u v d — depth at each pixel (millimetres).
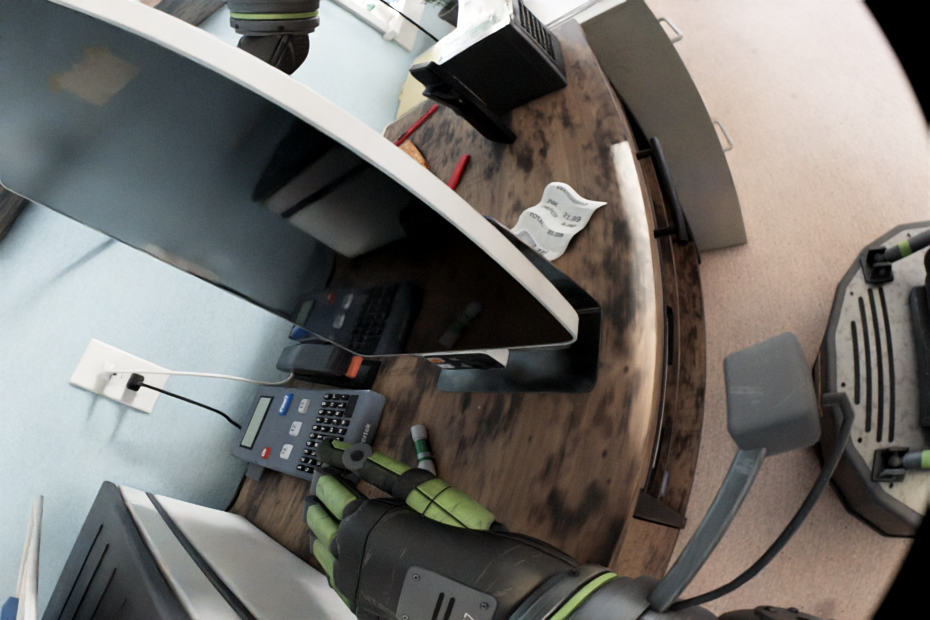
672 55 293
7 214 435
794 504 211
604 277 235
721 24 460
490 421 274
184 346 555
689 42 612
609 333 215
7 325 466
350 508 165
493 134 393
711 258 559
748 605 182
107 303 521
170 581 209
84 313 508
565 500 187
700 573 312
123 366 514
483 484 248
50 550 441
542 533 186
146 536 278
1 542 417
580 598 72
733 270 497
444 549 121
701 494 403
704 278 568
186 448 537
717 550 309
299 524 389
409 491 160
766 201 420
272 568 288
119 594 214
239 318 593
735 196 411
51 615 314
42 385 475
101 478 486
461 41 400
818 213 280
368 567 141
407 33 904
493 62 357
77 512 465
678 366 326
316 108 110
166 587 194
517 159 374
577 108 308
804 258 320
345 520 160
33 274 487
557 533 178
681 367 502
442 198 127
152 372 464
